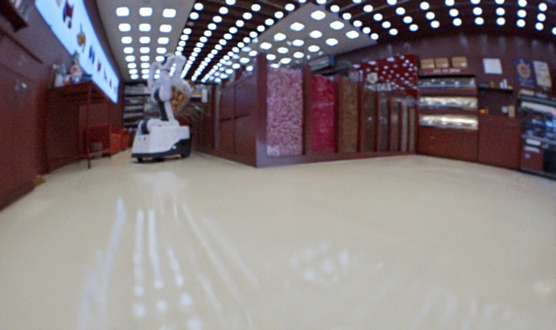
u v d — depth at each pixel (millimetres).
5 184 339
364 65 4318
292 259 408
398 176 1302
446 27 2491
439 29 2650
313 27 3858
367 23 3477
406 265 345
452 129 2794
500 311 127
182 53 5024
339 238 493
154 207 677
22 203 458
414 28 2977
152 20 2931
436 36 2849
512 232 330
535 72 1028
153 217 587
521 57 1237
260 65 1449
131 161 2097
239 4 2942
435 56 3037
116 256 346
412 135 3394
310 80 1736
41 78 908
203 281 323
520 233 303
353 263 380
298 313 258
